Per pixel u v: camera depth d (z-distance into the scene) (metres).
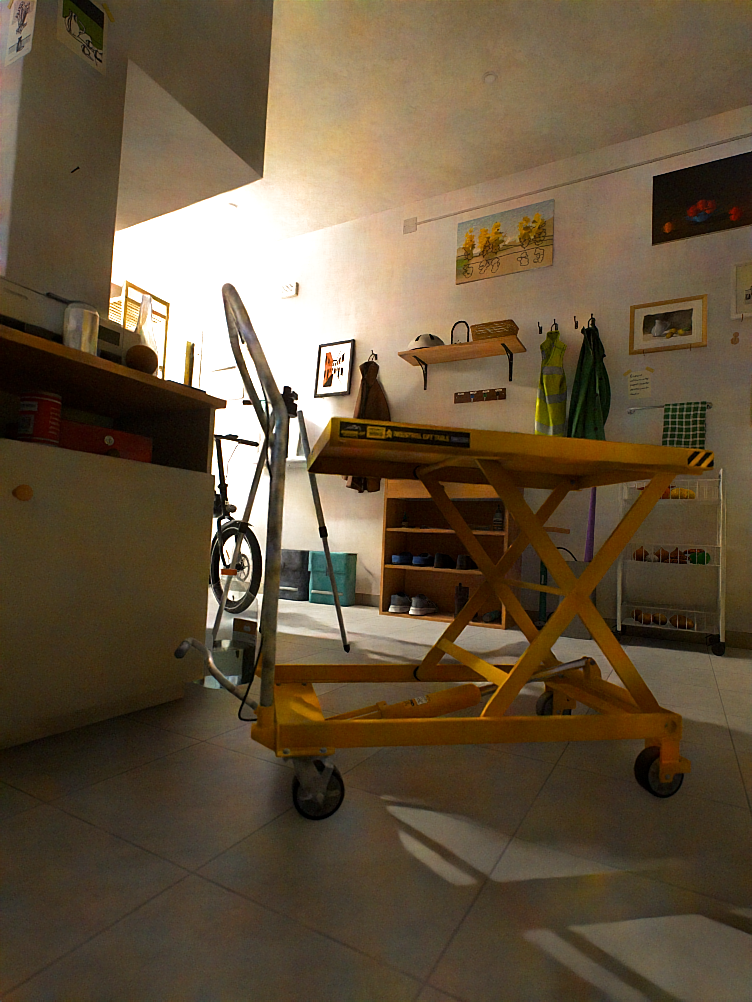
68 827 0.807
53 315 1.197
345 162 3.358
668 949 0.614
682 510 2.811
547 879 0.734
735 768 1.147
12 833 0.785
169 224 4.126
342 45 2.563
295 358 4.129
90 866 0.717
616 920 0.658
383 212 3.837
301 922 0.631
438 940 0.612
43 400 1.102
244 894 0.675
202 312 4.661
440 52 2.576
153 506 1.287
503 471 0.979
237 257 4.505
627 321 3.006
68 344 1.136
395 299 3.738
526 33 2.461
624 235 3.046
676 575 2.803
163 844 0.775
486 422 3.358
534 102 2.841
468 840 0.821
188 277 4.780
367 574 3.689
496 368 3.352
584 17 2.375
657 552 2.672
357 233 3.933
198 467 1.472
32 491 1.018
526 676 0.960
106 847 0.761
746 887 0.736
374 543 3.680
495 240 3.396
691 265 2.872
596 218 3.126
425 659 1.304
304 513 3.983
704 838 0.858
